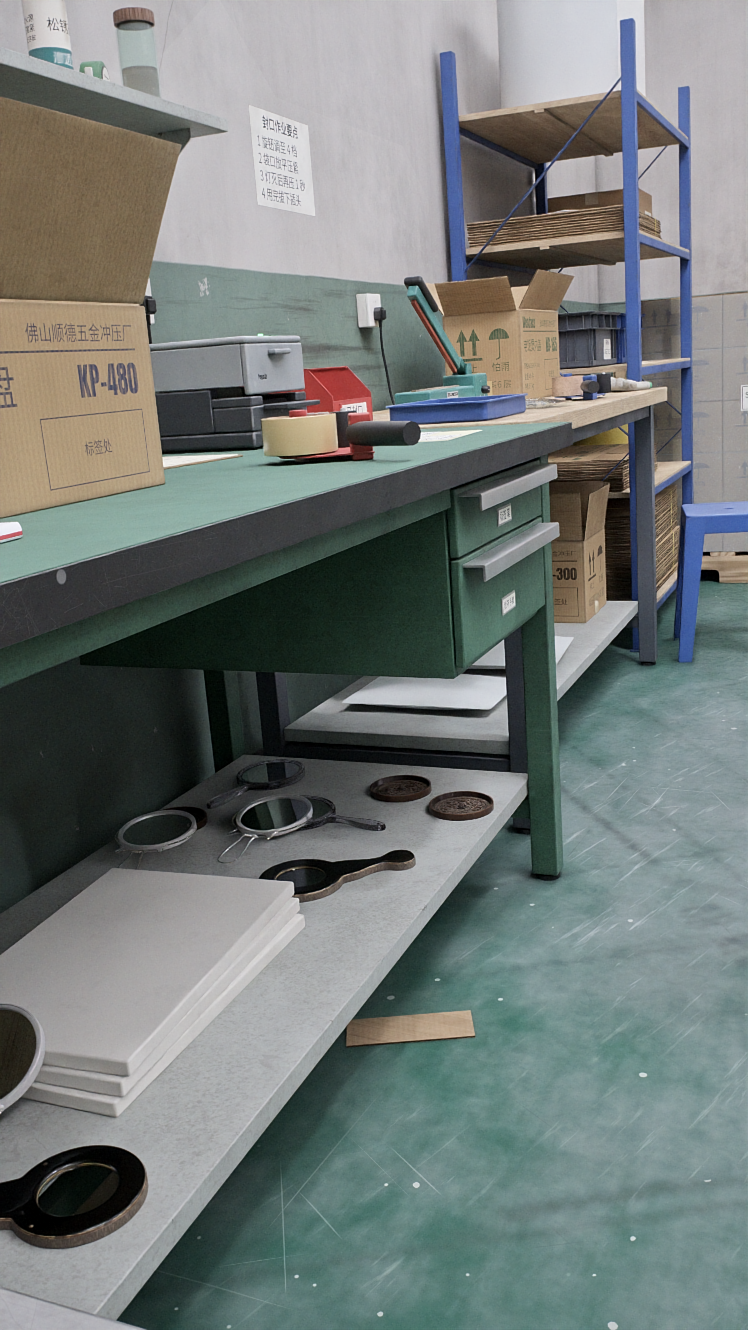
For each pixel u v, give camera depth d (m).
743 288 5.549
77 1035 1.323
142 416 1.331
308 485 1.235
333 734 2.581
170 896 1.664
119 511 1.114
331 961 1.571
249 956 1.536
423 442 1.793
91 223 1.185
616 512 3.948
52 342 1.185
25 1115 1.284
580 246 3.803
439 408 2.318
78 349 1.223
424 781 2.206
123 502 1.198
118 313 1.284
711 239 5.549
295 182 2.831
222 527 0.986
